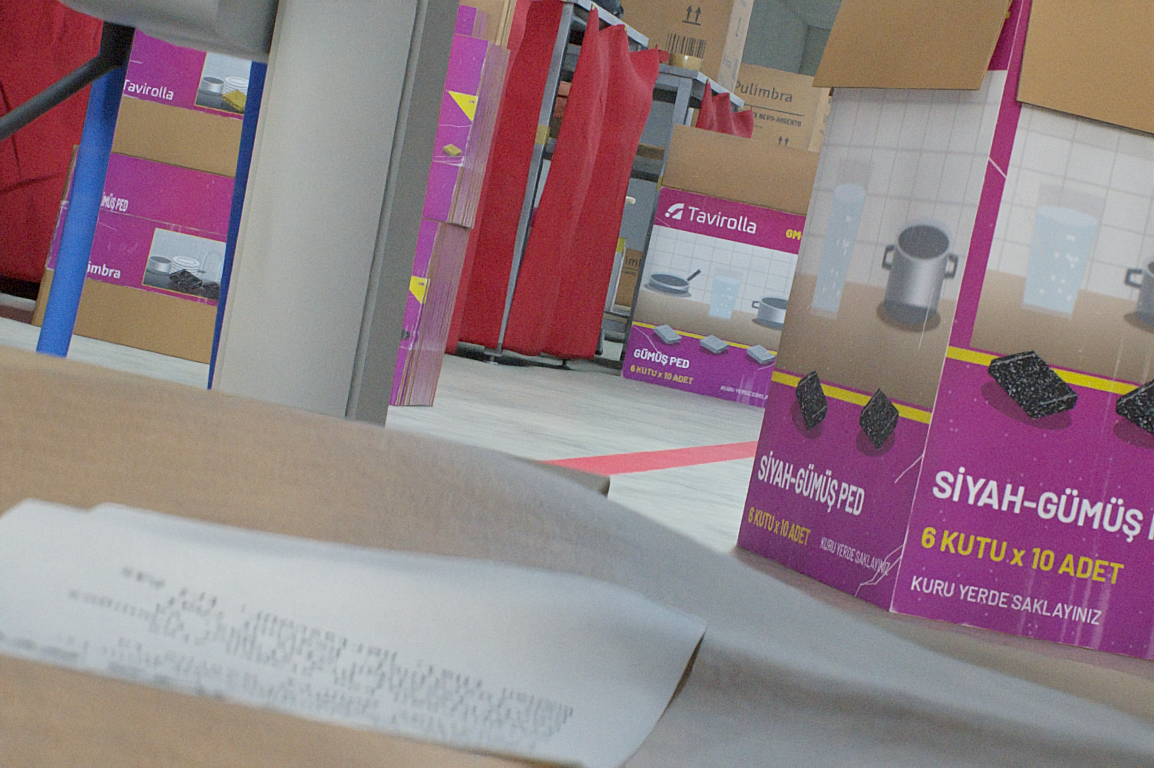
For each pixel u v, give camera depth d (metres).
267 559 0.393
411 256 1.044
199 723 0.296
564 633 0.395
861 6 3.701
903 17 3.565
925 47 3.474
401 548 0.429
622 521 0.474
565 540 0.452
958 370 3.327
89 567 0.378
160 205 5.307
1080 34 3.312
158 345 5.283
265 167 1.014
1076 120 3.339
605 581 0.437
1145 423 3.395
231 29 0.982
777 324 9.107
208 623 0.370
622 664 0.392
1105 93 3.318
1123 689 0.603
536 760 0.317
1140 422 3.393
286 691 0.346
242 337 1.016
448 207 5.255
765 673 0.404
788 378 3.735
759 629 0.442
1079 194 3.348
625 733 0.369
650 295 9.173
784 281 9.102
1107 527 3.394
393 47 1.007
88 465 0.444
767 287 9.111
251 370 1.015
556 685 0.381
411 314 5.219
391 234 1.014
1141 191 3.368
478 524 0.449
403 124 1.008
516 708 0.369
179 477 0.446
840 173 3.705
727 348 9.131
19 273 6.194
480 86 5.266
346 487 0.454
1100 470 3.385
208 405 0.479
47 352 1.108
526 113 7.968
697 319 9.148
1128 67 3.328
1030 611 3.377
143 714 0.294
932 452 3.327
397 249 1.025
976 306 3.326
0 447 0.444
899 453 3.383
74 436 0.454
